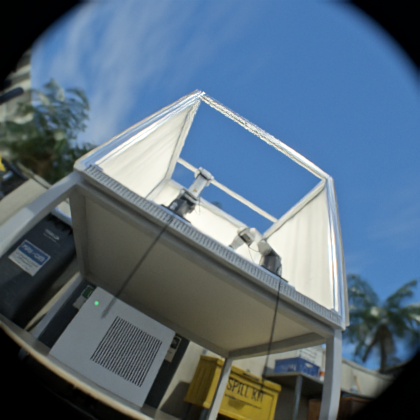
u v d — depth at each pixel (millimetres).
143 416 428
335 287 896
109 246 966
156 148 1401
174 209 790
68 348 663
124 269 1074
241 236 1179
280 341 996
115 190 670
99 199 678
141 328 809
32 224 560
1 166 1549
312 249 1330
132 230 808
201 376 1683
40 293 1324
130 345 756
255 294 721
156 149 1432
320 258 1187
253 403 1514
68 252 1469
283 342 972
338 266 987
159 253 847
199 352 2040
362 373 2645
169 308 1210
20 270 1261
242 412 1444
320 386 1806
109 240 928
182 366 1901
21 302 1173
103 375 662
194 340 1332
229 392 1503
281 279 798
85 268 1198
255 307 866
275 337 997
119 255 989
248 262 726
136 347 761
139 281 1105
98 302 796
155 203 759
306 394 2154
